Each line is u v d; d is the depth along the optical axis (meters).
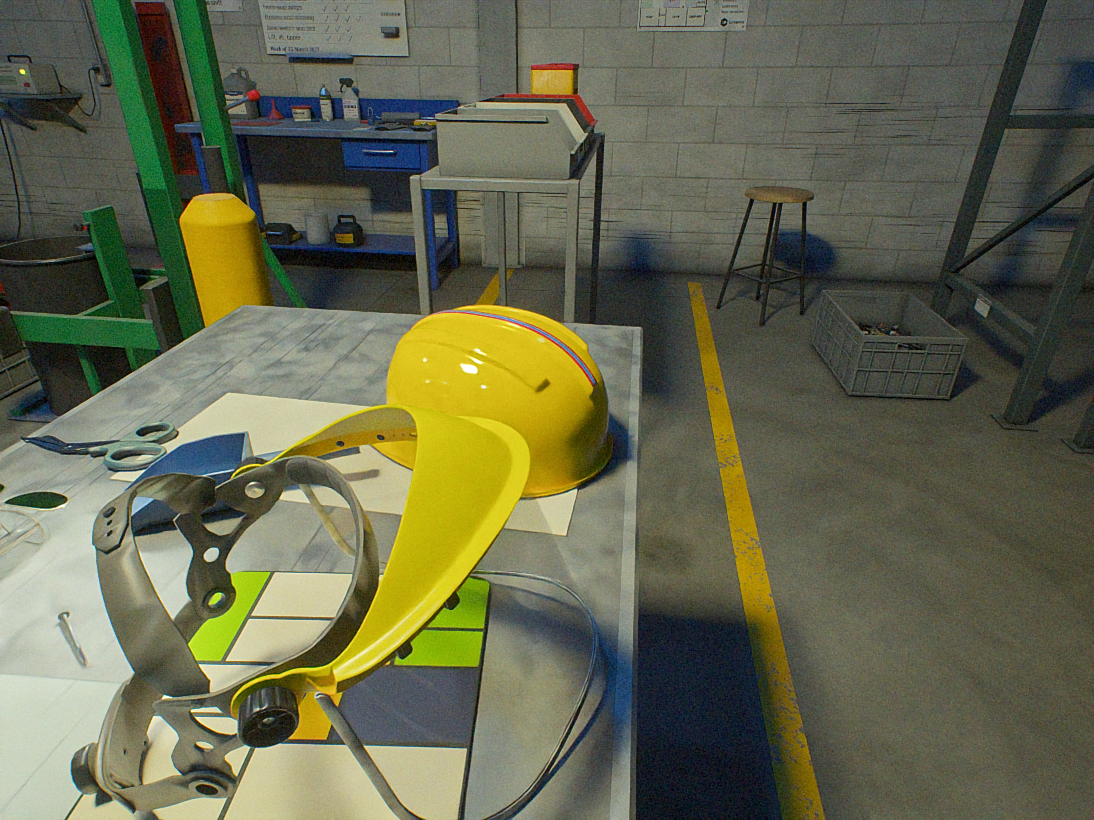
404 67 4.175
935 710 1.531
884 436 2.605
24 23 4.391
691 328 3.615
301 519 0.652
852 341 2.880
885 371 2.837
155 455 0.750
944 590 1.867
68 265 2.453
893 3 3.688
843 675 1.611
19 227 4.681
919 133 3.948
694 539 2.051
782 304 3.958
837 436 2.604
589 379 0.686
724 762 1.413
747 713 1.517
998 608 1.810
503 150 1.777
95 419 0.826
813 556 1.986
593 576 0.582
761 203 4.240
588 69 4.034
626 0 3.849
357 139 3.827
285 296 4.056
